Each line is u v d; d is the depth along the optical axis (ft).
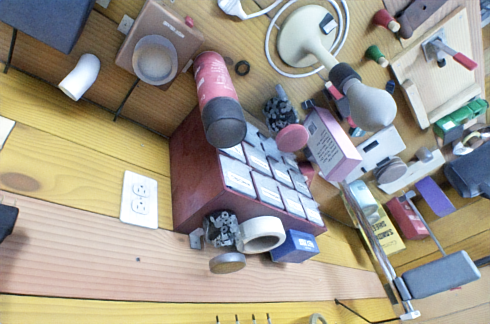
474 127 2.465
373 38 1.585
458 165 2.989
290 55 1.552
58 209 1.115
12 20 0.951
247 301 1.640
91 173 1.349
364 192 3.003
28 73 1.463
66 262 1.019
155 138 1.921
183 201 1.539
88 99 1.621
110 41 1.350
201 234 1.630
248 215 1.541
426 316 3.345
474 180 2.826
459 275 1.719
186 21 1.253
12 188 1.014
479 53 1.777
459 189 3.056
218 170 1.351
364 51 1.660
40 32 1.017
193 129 1.731
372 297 3.303
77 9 0.980
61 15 0.984
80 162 1.336
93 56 1.382
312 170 2.532
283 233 1.581
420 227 3.465
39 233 1.002
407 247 3.814
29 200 1.041
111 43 1.361
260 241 1.791
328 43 1.518
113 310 1.048
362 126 1.042
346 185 2.886
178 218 1.525
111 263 1.158
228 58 1.572
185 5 1.273
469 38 1.601
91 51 1.373
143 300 1.170
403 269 3.766
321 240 3.098
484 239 3.090
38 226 1.013
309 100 1.951
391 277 2.079
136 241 1.320
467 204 3.348
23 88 1.313
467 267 1.696
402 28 1.485
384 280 3.929
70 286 0.979
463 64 1.395
